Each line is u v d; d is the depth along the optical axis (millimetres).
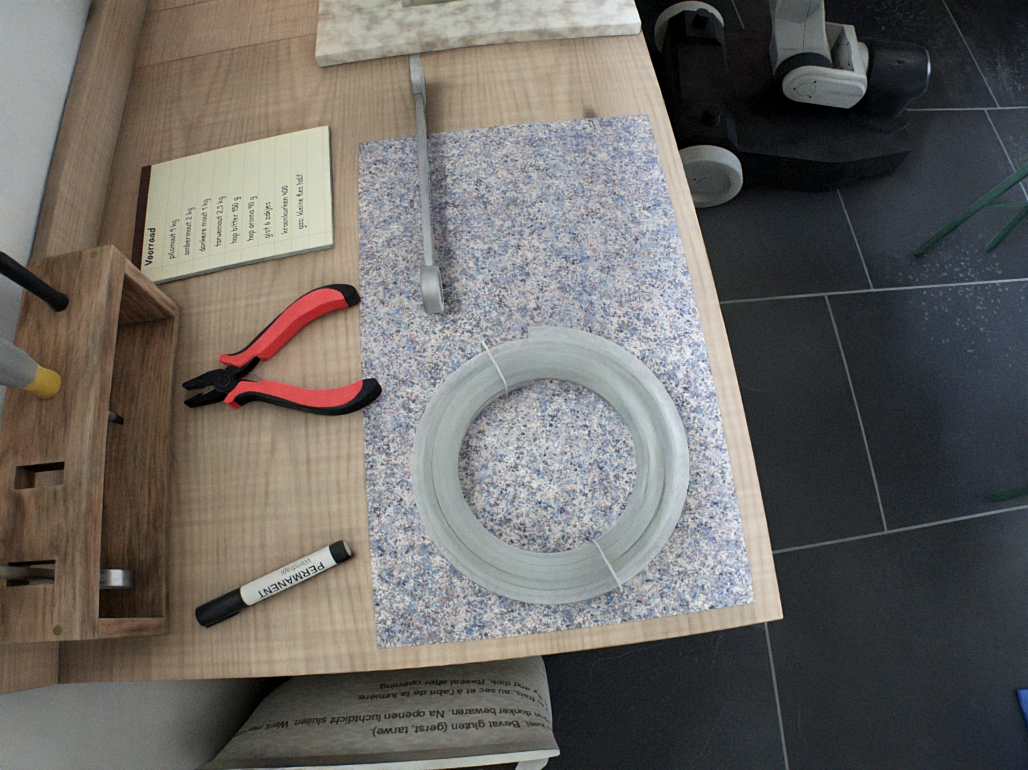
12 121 497
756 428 1428
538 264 571
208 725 733
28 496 396
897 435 1415
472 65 649
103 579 447
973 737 1207
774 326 1503
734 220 1594
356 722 719
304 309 543
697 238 579
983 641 1267
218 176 605
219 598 475
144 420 527
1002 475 1379
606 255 573
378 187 601
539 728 699
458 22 648
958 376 1457
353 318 560
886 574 1320
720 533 497
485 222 586
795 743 1220
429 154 612
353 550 499
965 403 1436
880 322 1504
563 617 481
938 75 1762
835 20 1832
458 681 792
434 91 639
